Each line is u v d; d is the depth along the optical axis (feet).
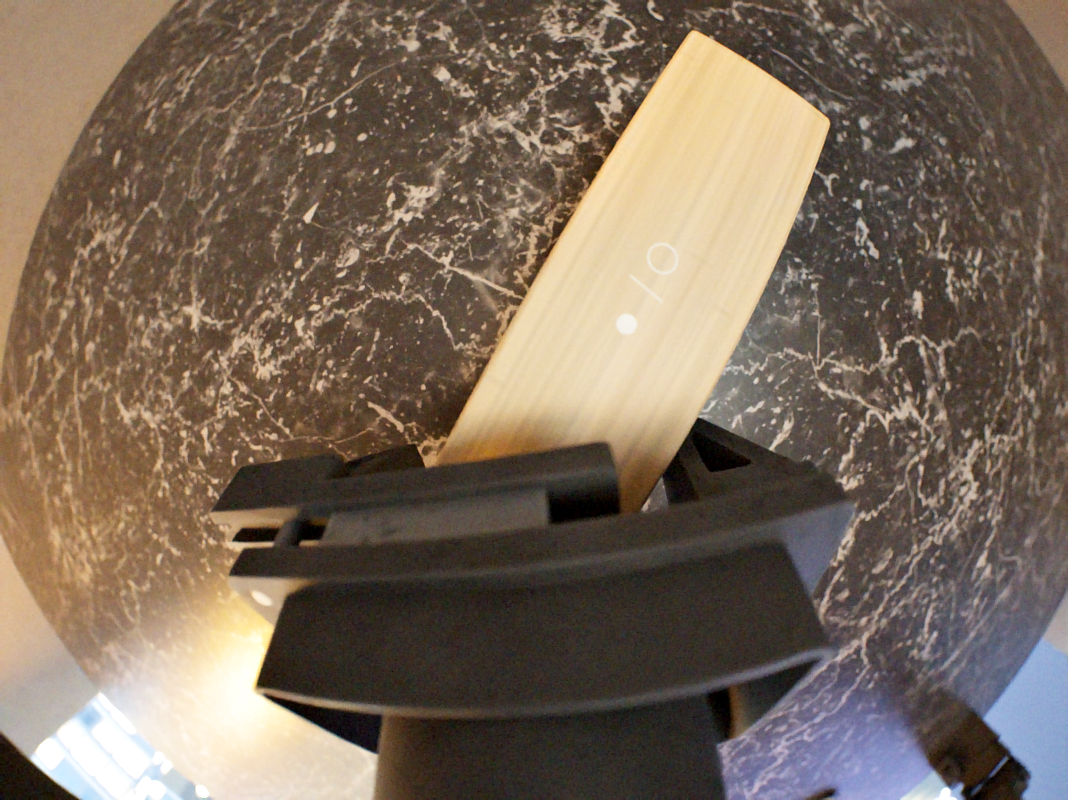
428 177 0.530
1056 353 0.523
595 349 0.316
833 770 0.709
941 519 0.591
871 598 0.615
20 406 0.600
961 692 0.688
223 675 0.672
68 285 0.551
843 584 0.609
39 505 0.643
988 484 0.579
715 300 0.308
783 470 0.283
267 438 0.587
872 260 0.529
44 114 0.349
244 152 0.521
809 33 0.462
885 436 0.569
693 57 0.276
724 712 0.243
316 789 0.730
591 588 0.167
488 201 0.535
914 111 0.471
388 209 0.537
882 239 0.522
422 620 0.166
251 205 0.535
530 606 0.165
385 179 0.531
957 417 0.561
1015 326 0.525
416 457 0.416
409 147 0.524
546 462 0.223
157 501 0.612
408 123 0.518
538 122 0.516
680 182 0.295
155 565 0.636
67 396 0.589
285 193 0.533
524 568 0.168
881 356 0.551
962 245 0.510
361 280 0.552
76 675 1.724
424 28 0.489
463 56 0.499
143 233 0.538
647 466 0.327
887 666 0.646
